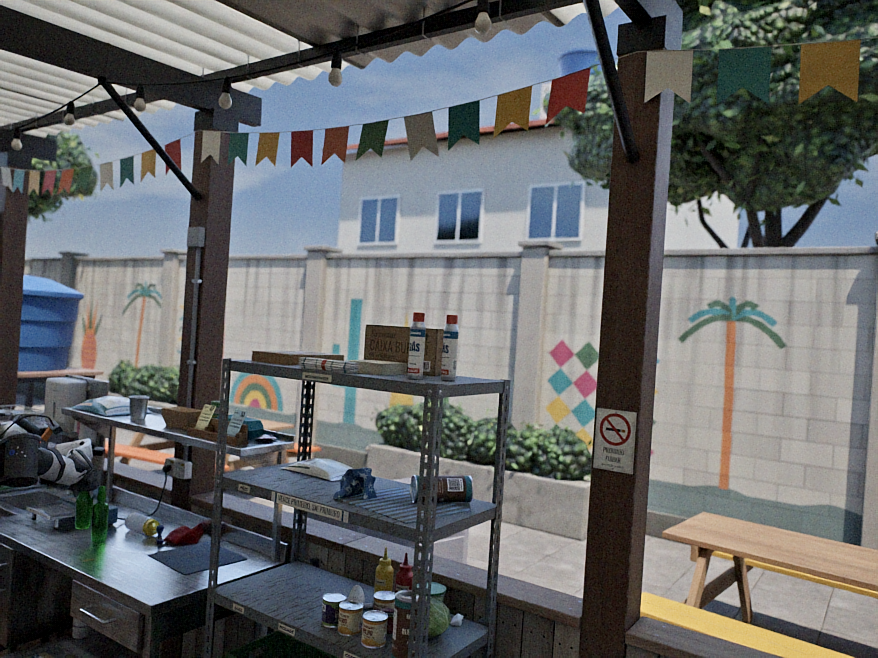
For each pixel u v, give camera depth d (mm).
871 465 5441
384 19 2636
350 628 2056
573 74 2114
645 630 1995
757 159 7194
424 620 1841
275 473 2412
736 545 3762
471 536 6118
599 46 1765
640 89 2014
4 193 4310
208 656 2319
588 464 6345
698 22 7463
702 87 7057
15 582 3162
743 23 6476
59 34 2602
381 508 2026
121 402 3163
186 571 2527
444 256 7928
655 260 2025
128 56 2834
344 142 2644
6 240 4318
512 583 2303
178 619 2393
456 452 6997
